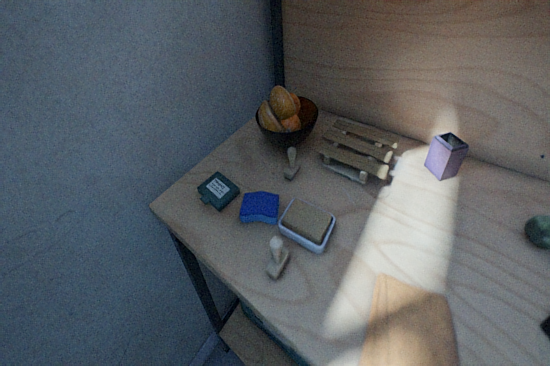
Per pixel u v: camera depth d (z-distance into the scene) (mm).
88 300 651
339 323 427
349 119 885
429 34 624
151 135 672
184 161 793
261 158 770
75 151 534
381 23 681
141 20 571
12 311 519
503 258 481
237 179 712
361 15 704
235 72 873
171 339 983
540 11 489
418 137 761
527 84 552
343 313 438
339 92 866
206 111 812
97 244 630
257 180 702
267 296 471
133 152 643
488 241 509
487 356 376
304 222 540
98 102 545
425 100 700
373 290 461
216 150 822
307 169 716
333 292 465
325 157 692
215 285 1143
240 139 855
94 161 571
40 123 474
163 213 645
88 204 586
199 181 721
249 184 693
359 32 730
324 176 689
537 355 371
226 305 1281
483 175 639
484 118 631
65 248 571
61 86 485
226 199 635
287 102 719
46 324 582
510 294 435
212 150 886
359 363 380
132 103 606
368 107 822
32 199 496
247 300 471
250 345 1078
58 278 576
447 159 600
